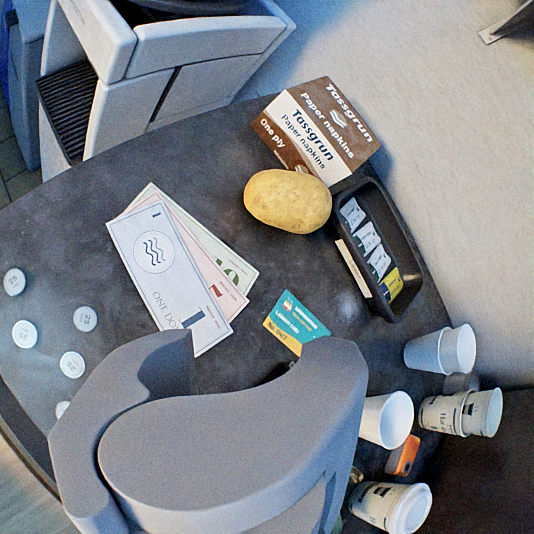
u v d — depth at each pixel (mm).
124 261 295
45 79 446
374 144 420
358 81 473
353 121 406
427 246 566
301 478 60
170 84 406
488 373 592
